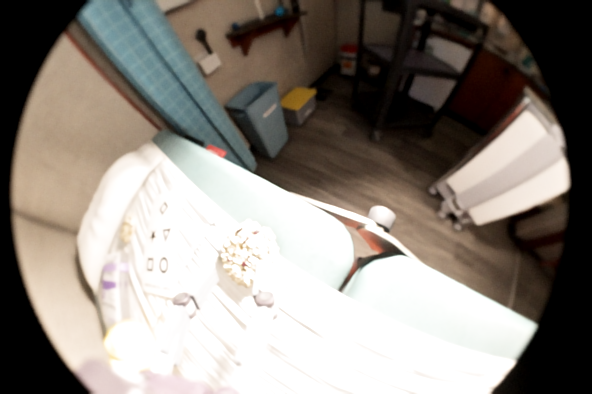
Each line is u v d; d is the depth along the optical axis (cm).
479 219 42.3
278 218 16.6
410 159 97.2
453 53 50.5
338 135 121.0
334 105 140.6
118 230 22.7
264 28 66.5
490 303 6.2
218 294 13.8
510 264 37.3
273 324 11.5
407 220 80.4
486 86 49.2
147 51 22.8
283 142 124.1
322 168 110.1
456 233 66.1
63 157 17.2
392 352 7.8
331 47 143.7
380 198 91.0
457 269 56.9
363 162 105.0
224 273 14.7
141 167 25.2
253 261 13.3
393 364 7.1
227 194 19.6
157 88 32.5
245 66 78.1
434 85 85.9
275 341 10.7
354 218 15.7
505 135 20.1
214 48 55.0
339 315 11.0
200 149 27.3
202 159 24.4
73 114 16.0
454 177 52.6
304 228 15.6
